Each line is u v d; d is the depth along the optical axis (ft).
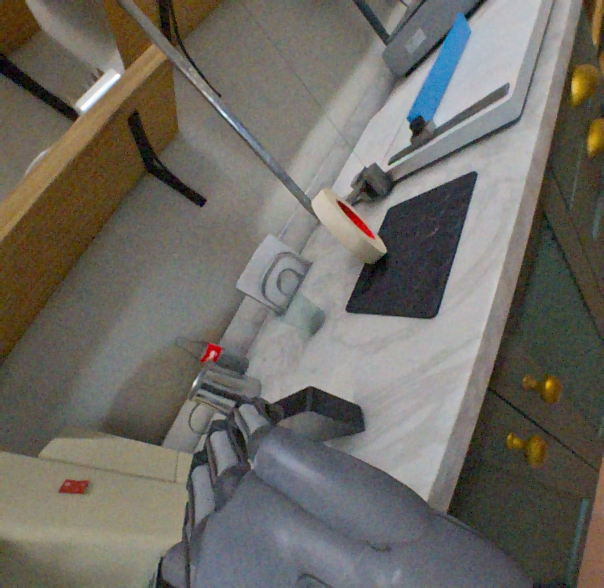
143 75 1.125
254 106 2.100
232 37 1.988
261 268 1.712
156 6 1.381
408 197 1.235
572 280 1.208
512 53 0.933
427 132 1.080
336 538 0.209
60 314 1.512
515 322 0.846
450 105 1.145
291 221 2.230
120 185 1.501
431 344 0.701
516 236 0.686
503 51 0.999
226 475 0.283
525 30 0.941
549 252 1.058
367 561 0.190
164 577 0.347
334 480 0.236
